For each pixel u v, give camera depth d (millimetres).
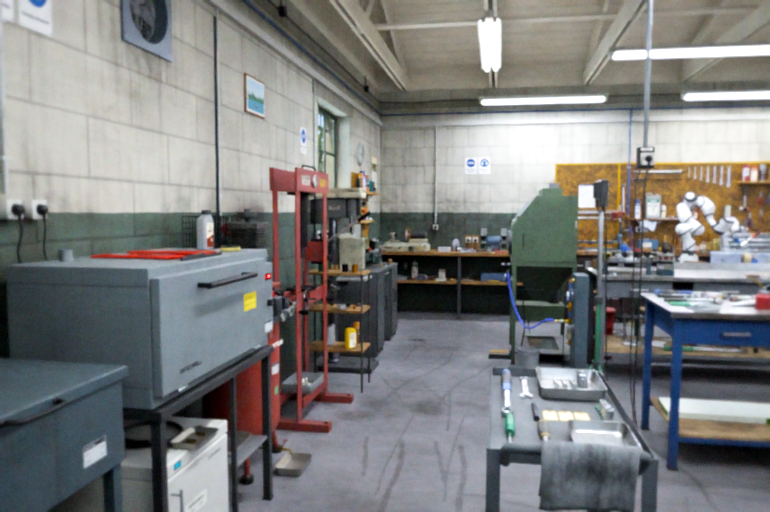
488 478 1383
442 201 8189
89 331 1879
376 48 6031
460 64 7982
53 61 2194
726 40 5976
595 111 7754
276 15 4376
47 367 1670
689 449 3409
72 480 1492
